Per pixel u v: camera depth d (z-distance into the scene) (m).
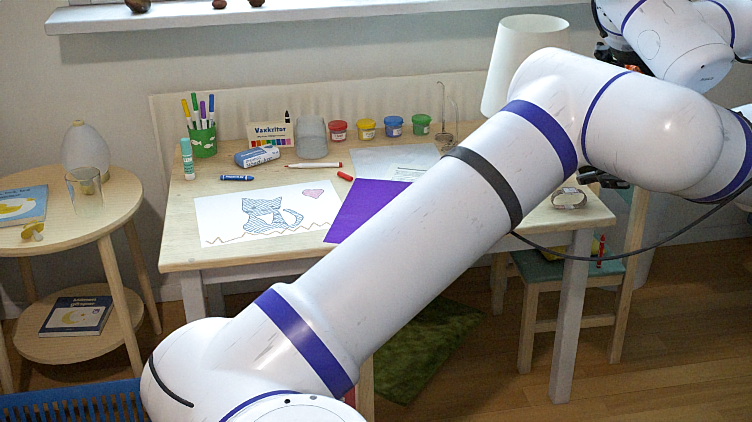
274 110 1.887
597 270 1.749
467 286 2.204
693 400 1.778
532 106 0.973
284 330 0.842
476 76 1.939
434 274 0.905
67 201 1.641
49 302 1.857
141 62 1.835
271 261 1.413
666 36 1.060
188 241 1.446
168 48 1.830
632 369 1.876
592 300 2.134
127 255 2.077
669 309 2.092
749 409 1.749
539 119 0.960
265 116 1.894
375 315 0.877
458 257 0.918
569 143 0.963
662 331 2.007
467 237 0.917
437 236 0.903
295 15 1.702
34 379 1.876
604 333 2.003
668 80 1.067
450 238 0.907
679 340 1.973
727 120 0.922
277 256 1.409
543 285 1.752
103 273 2.090
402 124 1.966
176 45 1.830
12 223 1.545
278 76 1.911
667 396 1.791
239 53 1.866
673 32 1.055
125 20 1.643
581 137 0.963
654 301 2.126
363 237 0.913
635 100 0.909
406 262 0.890
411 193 0.939
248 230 1.479
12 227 1.544
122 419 1.653
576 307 1.637
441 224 0.906
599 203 1.556
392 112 1.951
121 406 1.639
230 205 1.571
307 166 1.720
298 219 1.514
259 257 1.404
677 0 1.077
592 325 1.831
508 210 0.936
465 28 1.938
